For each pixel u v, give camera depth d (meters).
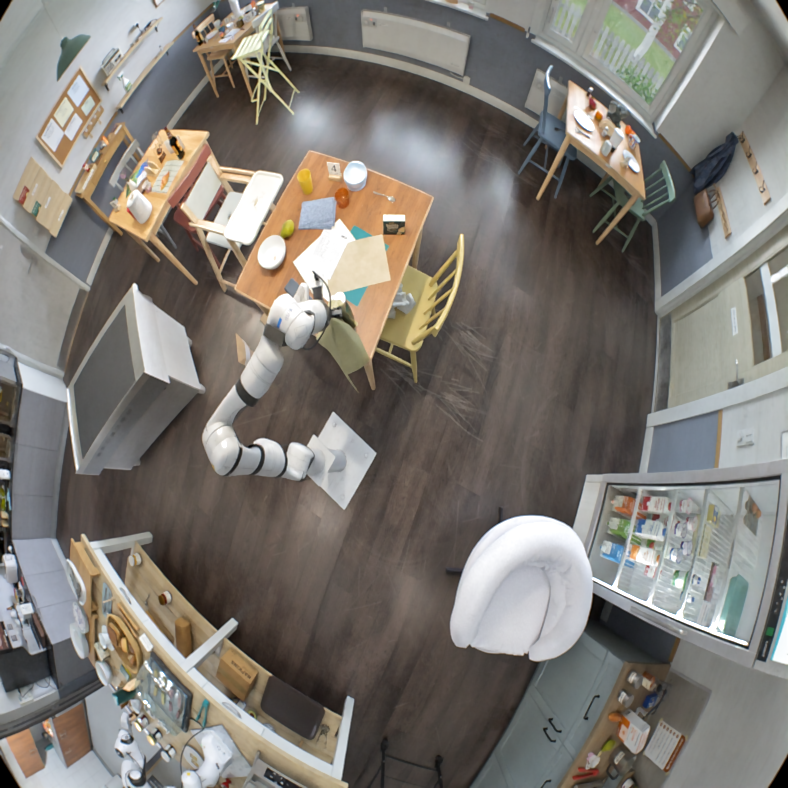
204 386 2.012
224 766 0.808
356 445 1.948
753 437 0.759
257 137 2.415
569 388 2.029
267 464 0.800
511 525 1.326
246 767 0.885
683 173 1.583
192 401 1.993
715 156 1.054
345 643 1.743
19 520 1.034
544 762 1.007
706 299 1.450
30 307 1.284
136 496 1.855
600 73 1.610
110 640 0.901
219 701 1.035
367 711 1.648
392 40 2.225
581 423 1.988
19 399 1.089
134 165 2.238
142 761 0.571
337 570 1.829
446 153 2.356
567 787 0.758
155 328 1.521
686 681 0.670
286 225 1.327
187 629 1.438
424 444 1.964
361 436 1.969
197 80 2.518
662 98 1.307
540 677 1.530
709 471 0.755
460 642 1.270
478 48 2.028
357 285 1.336
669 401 1.806
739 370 1.006
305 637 1.742
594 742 0.811
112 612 0.994
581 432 1.977
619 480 1.461
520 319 2.108
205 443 0.628
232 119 2.490
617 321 2.127
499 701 1.650
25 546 1.050
